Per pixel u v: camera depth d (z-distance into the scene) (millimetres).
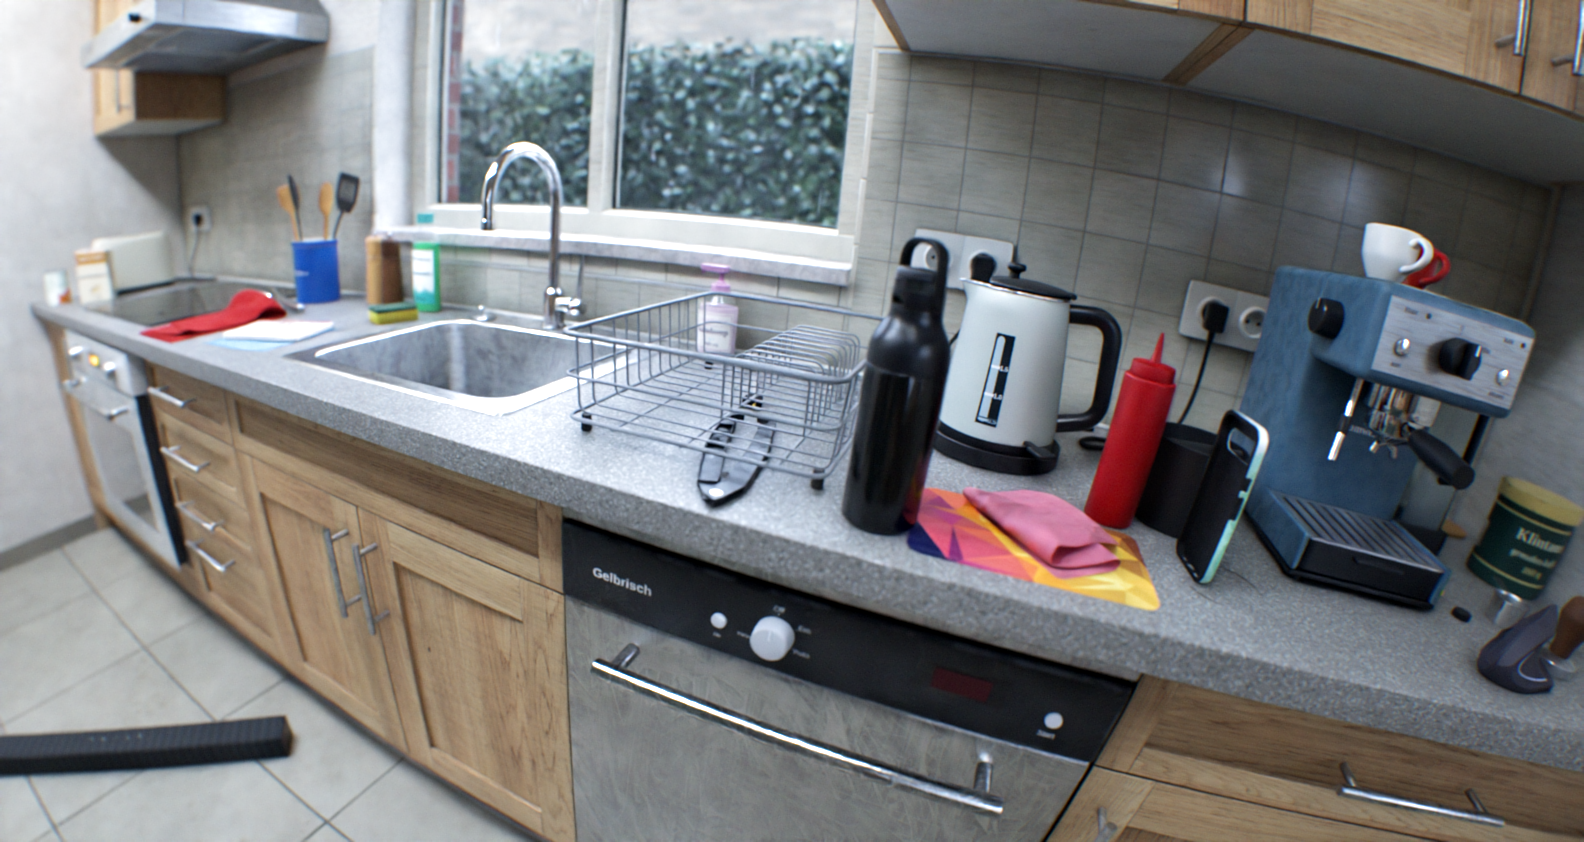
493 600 831
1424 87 405
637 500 613
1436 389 387
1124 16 535
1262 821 448
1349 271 668
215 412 1094
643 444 731
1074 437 866
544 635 805
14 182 1420
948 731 570
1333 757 408
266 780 1158
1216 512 496
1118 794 516
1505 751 287
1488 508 583
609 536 683
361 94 1401
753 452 672
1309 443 549
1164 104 732
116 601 1604
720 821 760
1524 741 277
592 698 786
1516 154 436
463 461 710
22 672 1248
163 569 1786
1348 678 356
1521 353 332
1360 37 391
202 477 1206
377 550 929
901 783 542
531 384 1273
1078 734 504
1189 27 507
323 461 941
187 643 1504
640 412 833
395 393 849
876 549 541
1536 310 514
